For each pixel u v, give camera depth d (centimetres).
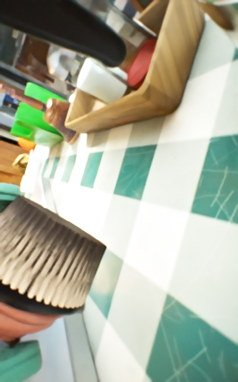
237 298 8.9
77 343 16.0
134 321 13.3
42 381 17.5
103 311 16.2
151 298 12.7
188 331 10.2
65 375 14.8
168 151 14.8
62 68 18.3
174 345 10.7
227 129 11.4
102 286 17.2
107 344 14.9
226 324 8.9
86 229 22.4
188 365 9.8
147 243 14.2
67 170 33.6
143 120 18.6
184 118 14.3
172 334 10.9
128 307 14.1
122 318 14.3
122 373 13.0
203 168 12.0
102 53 5.4
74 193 28.2
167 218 13.3
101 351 15.2
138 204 16.1
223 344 8.8
